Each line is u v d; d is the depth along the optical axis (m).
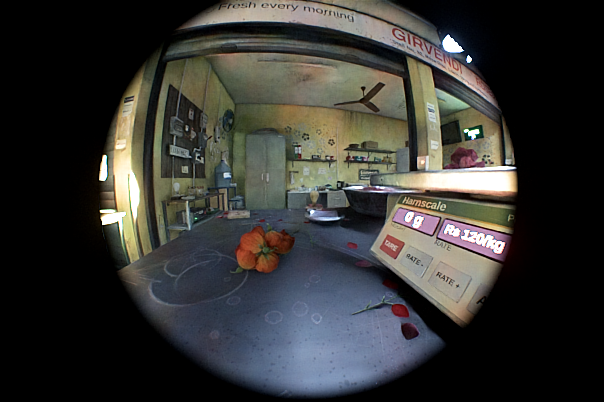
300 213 0.490
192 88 1.411
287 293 0.131
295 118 3.251
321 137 3.385
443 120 3.131
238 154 3.098
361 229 0.321
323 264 0.185
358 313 0.103
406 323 0.084
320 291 0.134
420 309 0.095
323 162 3.435
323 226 0.349
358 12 0.914
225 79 2.103
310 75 2.183
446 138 3.050
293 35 1.013
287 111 3.208
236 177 3.127
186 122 1.399
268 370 0.058
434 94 1.135
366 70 1.973
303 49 1.036
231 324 0.089
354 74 2.103
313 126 3.334
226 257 0.192
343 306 0.113
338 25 0.898
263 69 1.981
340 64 1.892
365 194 0.382
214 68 1.786
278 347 0.075
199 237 0.255
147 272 0.125
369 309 0.104
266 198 2.813
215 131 2.150
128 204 0.761
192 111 1.482
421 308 0.096
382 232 0.177
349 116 3.465
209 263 0.172
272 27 0.974
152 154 0.938
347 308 0.110
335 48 1.086
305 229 0.327
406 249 0.132
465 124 2.542
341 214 0.390
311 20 0.859
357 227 0.336
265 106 3.114
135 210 0.794
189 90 1.361
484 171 0.080
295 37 1.021
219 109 2.252
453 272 0.080
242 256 0.158
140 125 0.798
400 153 3.578
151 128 0.916
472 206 0.091
